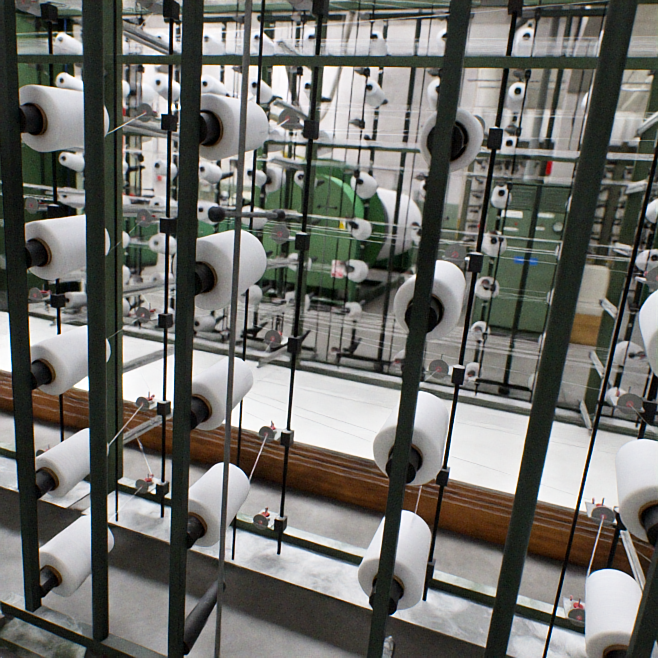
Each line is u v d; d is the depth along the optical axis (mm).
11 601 1285
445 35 2700
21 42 3831
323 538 1580
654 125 2403
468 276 9879
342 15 3254
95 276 1003
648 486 811
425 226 784
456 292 859
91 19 901
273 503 1986
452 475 1904
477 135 800
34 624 1258
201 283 958
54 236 1100
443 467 1316
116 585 1510
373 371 3604
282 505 1496
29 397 1147
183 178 902
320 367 3199
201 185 12390
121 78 1510
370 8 3192
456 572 1698
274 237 1306
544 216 4792
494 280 2847
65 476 1231
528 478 801
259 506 1958
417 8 3122
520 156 2712
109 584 1512
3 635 1278
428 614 1360
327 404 2461
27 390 1139
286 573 1460
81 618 1386
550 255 4821
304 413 2333
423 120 10507
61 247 1105
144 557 1634
